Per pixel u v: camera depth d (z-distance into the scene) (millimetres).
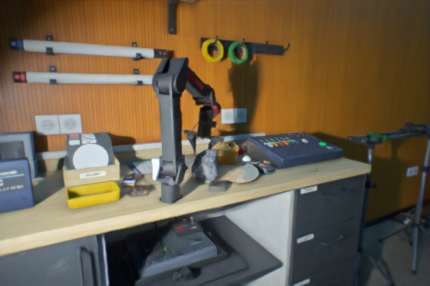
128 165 1243
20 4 1037
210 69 1455
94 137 1108
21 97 1090
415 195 2776
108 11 1180
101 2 1162
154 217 791
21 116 1101
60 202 834
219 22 1431
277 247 1201
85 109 1206
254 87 1609
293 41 1684
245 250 1262
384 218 2552
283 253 1167
